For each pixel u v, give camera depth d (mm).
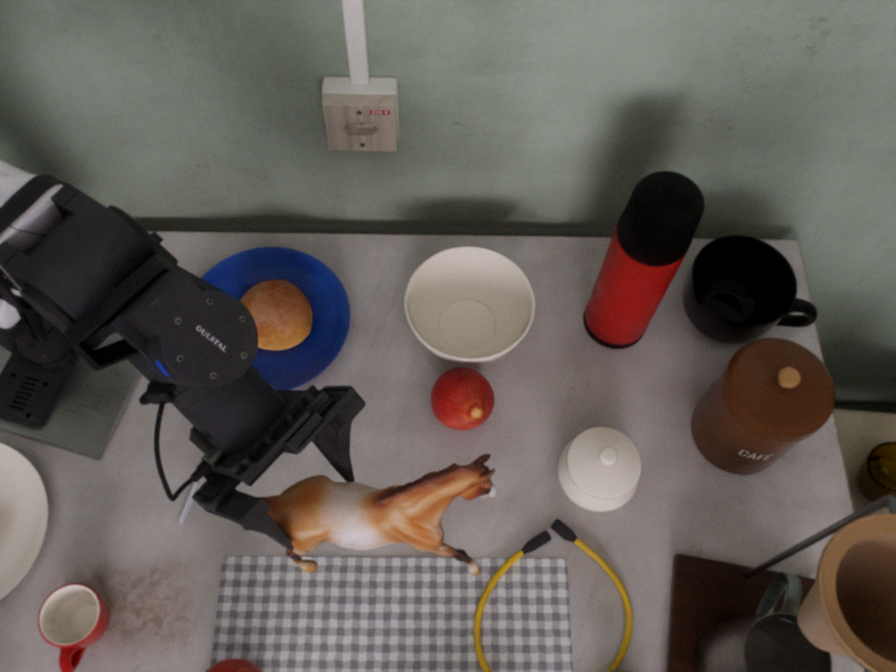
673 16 813
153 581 923
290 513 662
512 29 829
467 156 1007
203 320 505
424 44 848
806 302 995
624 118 944
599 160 1012
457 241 1107
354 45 835
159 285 501
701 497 968
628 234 851
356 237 1107
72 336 529
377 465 980
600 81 892
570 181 1050
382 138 920
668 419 1007
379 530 653
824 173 1031
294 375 1012
